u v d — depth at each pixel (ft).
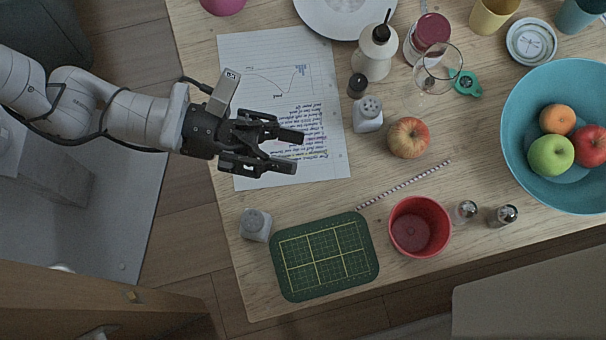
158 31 6.963
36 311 1.974
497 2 4.399
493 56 4.467
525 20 4.442
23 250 6.509
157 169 6.692
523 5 4.534
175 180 6.724
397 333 6.068
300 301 4.149
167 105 3.250
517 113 4.265
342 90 4.383
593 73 4.206
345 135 4.336
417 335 5.680
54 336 2.669
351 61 4.360
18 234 6.531
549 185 4.272
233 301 6.560
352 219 4.244
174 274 6.576
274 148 4.299
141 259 6.545
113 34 6.937
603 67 4.157
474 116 4.395
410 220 4.239
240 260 4.180
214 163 4.270
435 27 4.091
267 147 4.298
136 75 6.878
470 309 3.462
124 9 6.985
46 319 2.194
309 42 4.421
